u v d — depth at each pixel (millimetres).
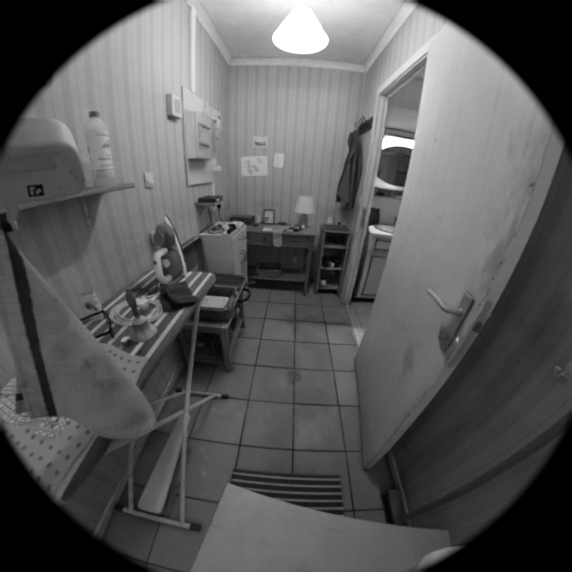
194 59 1107
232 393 1377
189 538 675
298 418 1249
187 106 1173
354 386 1472
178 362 1465
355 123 1973
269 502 346
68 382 253
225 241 1679
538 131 281
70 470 269
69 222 585
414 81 1705
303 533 300
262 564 255
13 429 294
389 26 1045
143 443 996
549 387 355
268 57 1658
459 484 541
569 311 334
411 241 919
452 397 677
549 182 295
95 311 618
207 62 1311
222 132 1900
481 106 439
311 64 1705
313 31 893
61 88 437
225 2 929
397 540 281
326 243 2381
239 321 1896
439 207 689
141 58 710
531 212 330
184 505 732
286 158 2193
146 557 580
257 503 343
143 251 1017
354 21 1063
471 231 508
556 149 265
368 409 1131
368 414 1112
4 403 329
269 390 1420
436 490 633
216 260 1765
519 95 310
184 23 910
